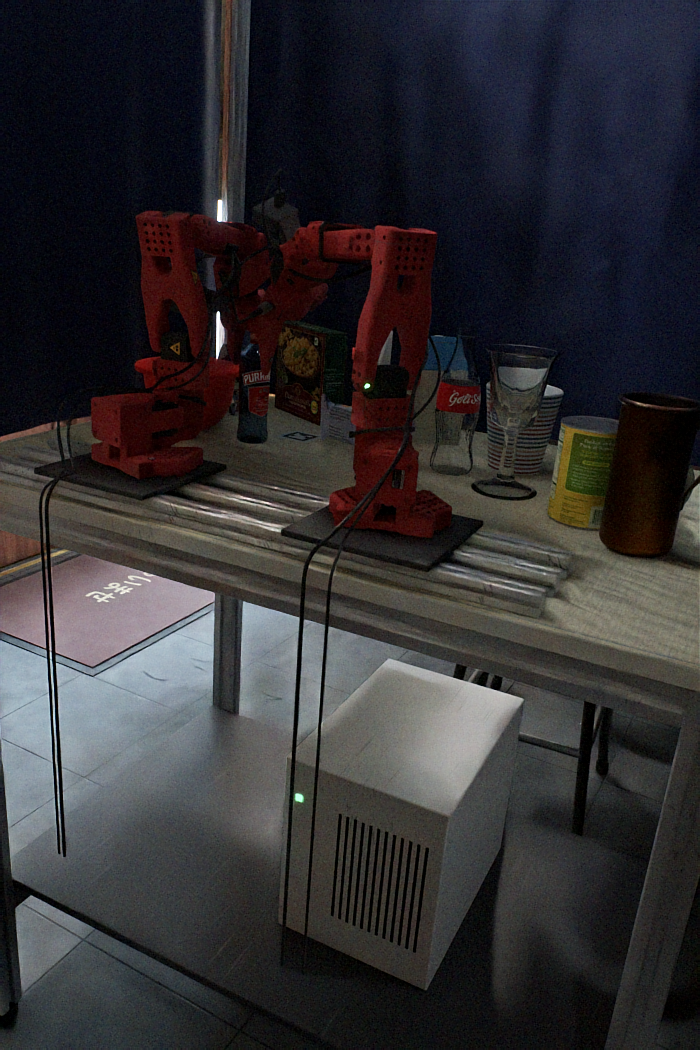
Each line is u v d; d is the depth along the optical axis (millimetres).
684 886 663
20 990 1205
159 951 1050
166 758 1422
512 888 1195
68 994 1247
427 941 1000
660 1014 704
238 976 1024
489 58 1128
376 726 1095
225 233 878
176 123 1210
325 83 1241
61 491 855
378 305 735
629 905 1179
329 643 2348
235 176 1305
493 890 1189
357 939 1050
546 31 1097
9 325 1031
